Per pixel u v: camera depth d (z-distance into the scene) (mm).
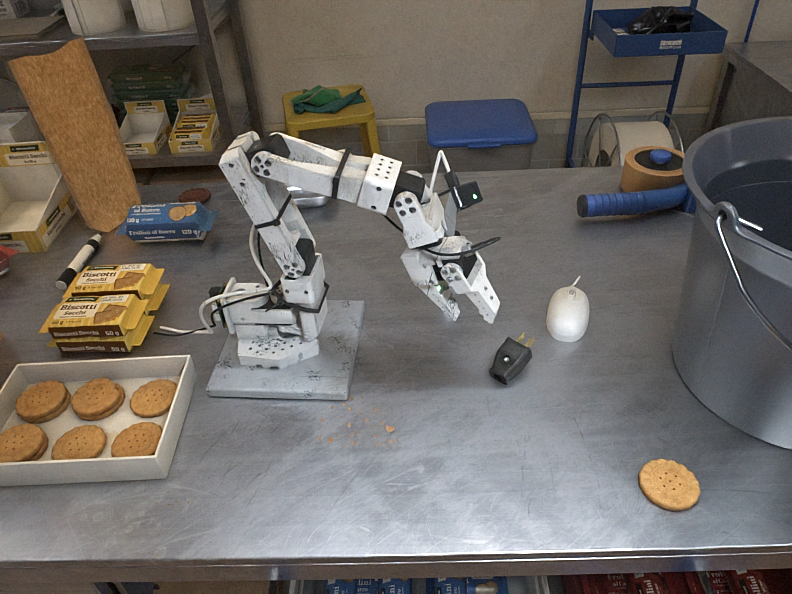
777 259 474
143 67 1995
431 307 784
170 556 534
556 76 2109
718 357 589
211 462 611
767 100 1801
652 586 975
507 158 1881
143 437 625
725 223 492
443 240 604
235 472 600
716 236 539
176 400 635
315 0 1960
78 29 1671
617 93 2144
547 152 2280
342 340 722
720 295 557
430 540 535
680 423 620
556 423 628
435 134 1865
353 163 573
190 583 1089
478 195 648
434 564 533
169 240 920
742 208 684
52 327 716
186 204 907
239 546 538
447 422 636
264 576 548
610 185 1007
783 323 509
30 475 588
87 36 1670
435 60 2077
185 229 900
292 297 645
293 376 679
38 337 774
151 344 753
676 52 1667
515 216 945
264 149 554
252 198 575
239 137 582
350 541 537
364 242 908
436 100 2164
